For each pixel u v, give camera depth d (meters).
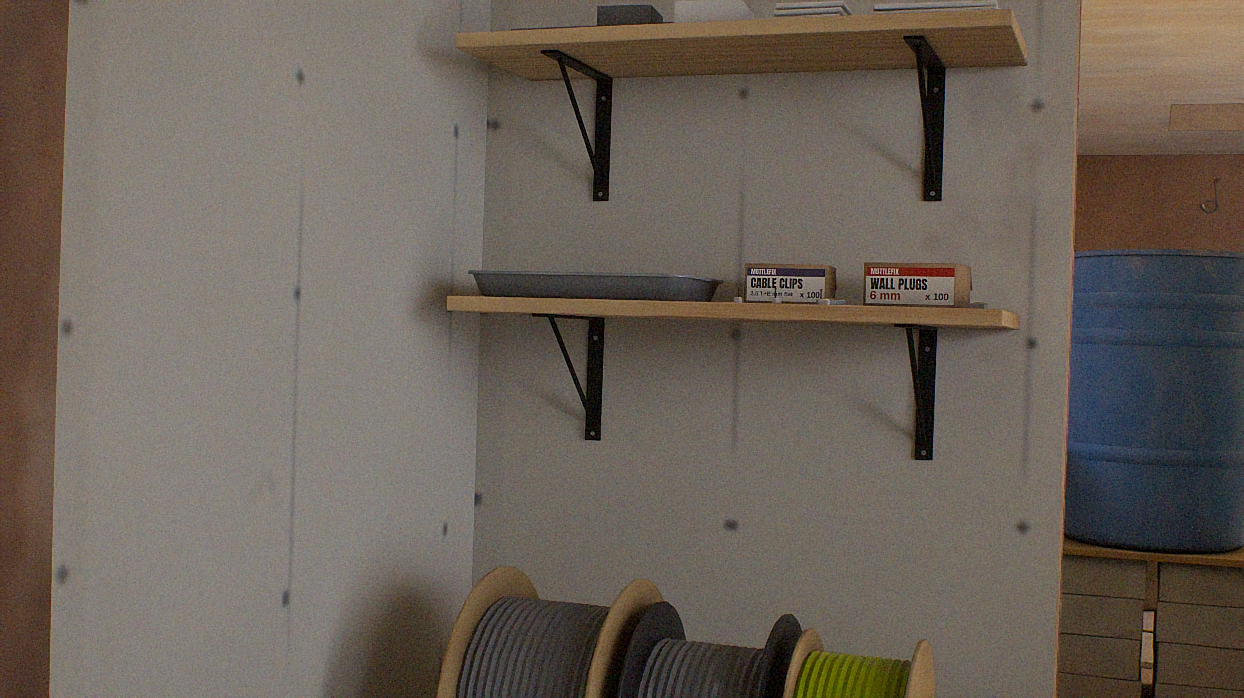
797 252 1.996
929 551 1.932
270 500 1.657
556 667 1.685
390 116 1.888
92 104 1.352
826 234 1.982
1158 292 3.455
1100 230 10.804
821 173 1.985
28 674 1.332
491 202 2.159
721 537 2.033
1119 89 8.080
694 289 1.884
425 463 2.015
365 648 1.874
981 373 1.909
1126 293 3.494
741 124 2.025
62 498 1.333
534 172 2.134
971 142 1.914
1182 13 6.211
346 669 1.830
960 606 1.918
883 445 1.954
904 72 1.945
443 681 1.678
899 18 1.699
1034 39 1.886
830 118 1.981
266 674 1.660
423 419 2.005
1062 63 1.874
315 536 1.751
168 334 1.472
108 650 1.400
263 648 1.653
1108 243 10.784
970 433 1.914
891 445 1.950
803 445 1.993
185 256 1.494
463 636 1.725
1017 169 1.894
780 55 1.881
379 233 1.872
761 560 2.013
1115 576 3.501
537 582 2.131
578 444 2.109
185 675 1.517
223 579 1.576
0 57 1.346
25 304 1.334
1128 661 3.488
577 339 2.110
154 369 1.453
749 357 2.020
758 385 2.015
